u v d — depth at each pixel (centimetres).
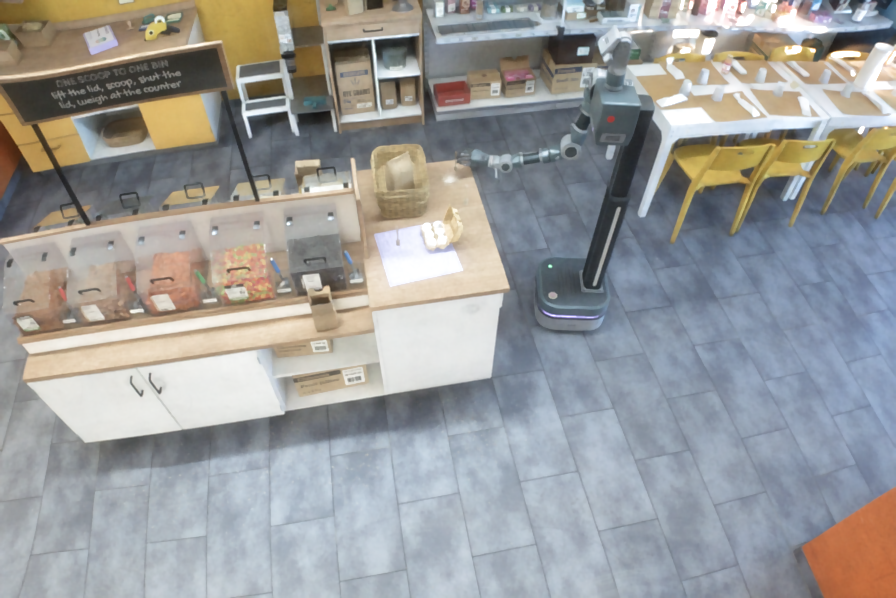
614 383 315.5
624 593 249.2
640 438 295.5
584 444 293.2
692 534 265.1
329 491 276.9
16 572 246.9
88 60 360.2
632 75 374.1
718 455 289.7
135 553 255.5
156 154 436.0
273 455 287.9
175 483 277.8
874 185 393.6
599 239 293.7
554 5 418.6
